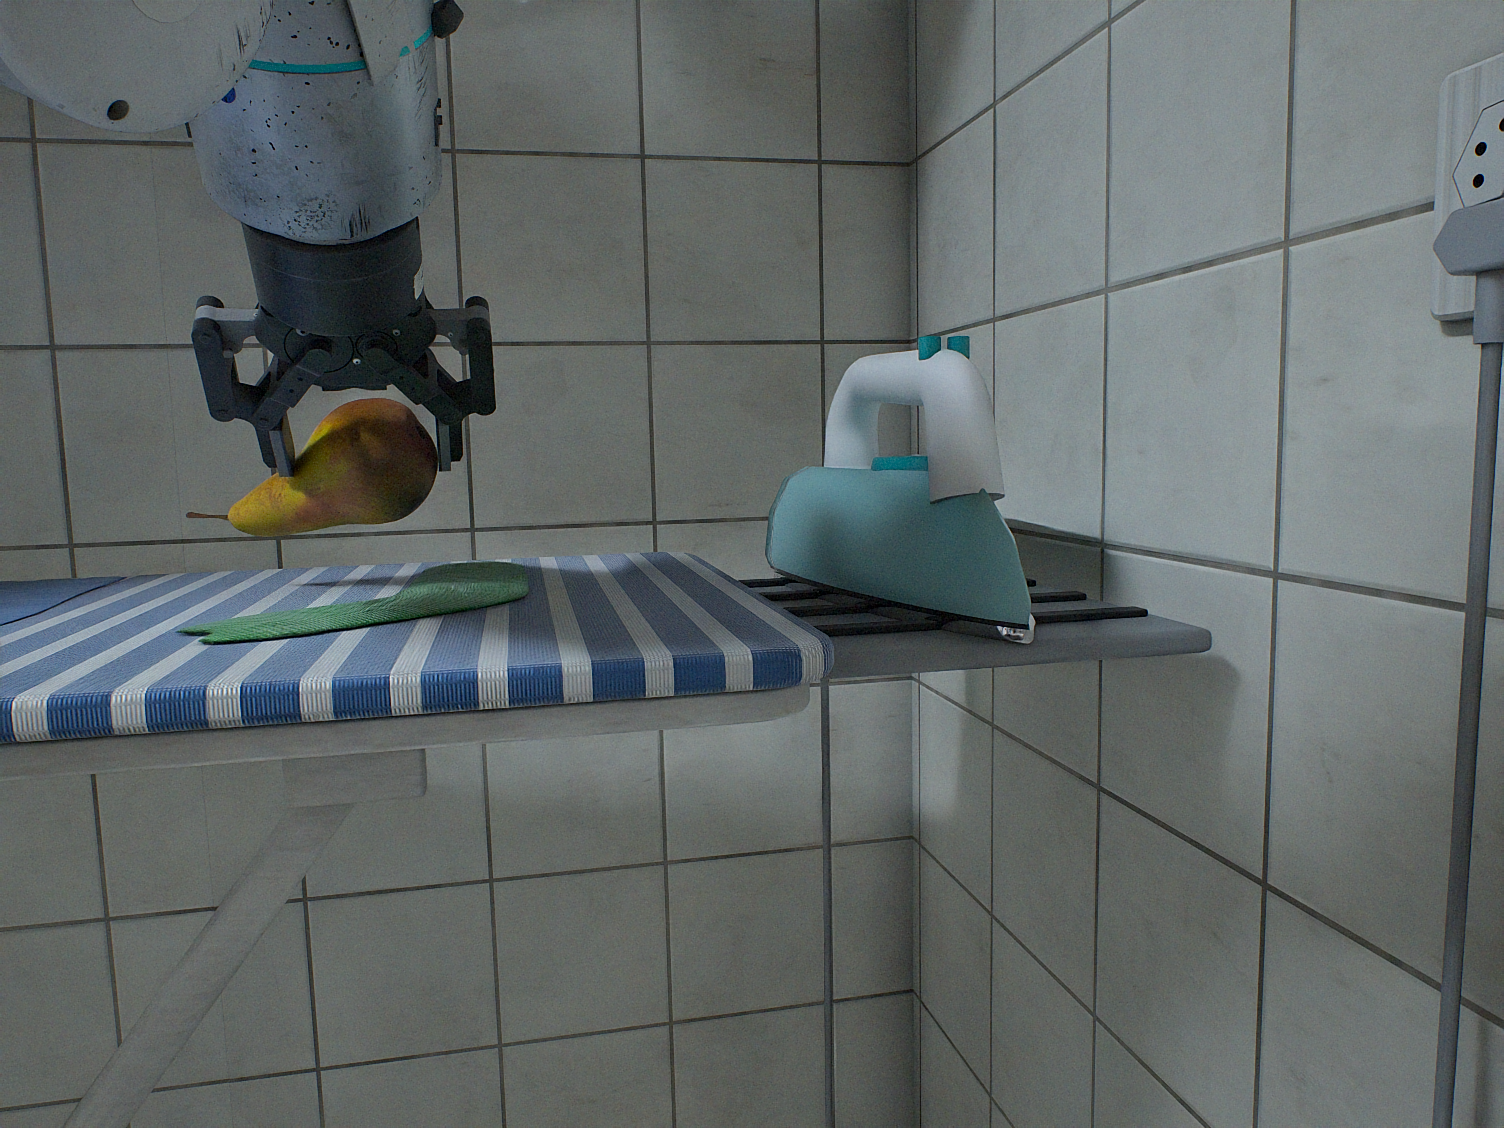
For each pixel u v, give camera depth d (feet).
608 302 2.870
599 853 3.029
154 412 2.673
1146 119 1.887
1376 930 1.453
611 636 1.432
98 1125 1.586
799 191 2.944
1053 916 2.366
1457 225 1.153
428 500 2.830
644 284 2.885
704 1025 3.150
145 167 2.610
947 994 3.004
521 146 2.782
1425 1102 1.383
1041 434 2.319
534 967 3.026
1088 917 2.216
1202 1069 1.853
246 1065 2.890
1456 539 1.300
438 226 2.762
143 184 2.613
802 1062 3.228
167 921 2.810
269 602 1.829
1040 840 2.411
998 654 1.592
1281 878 1.635
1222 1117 1.803
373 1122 2.979
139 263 2.630
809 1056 3.231
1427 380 1.331
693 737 3.049
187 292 2.657
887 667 1.558
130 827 2.766
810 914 3.182
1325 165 1.480
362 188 1.376
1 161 2.545
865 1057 3.270
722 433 2.972
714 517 2.993
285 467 1.865
